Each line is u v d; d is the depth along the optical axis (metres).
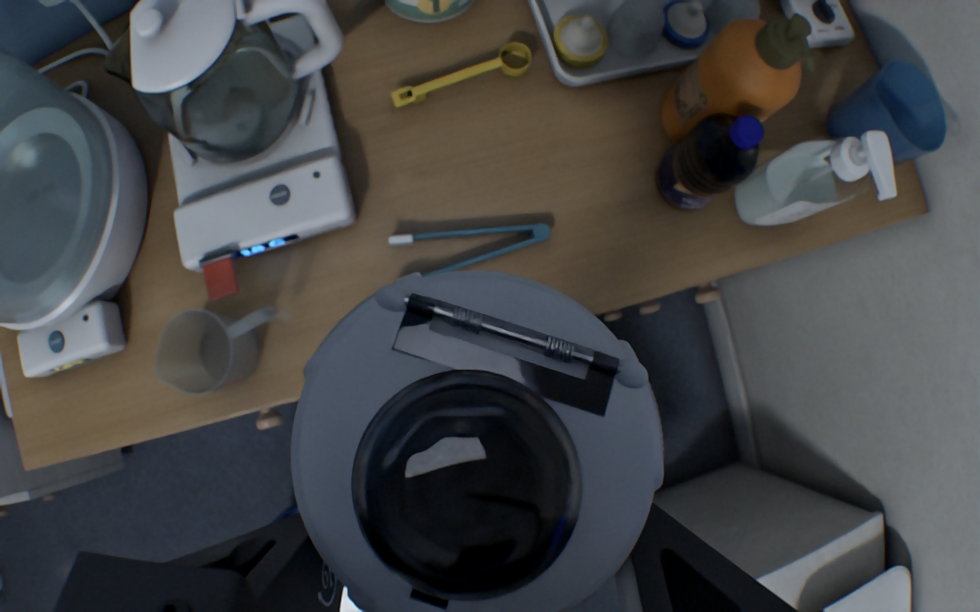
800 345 1.036
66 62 0.585
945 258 0.585
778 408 1.181
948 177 0.540
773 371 1.171
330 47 0.491
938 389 0.645
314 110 0.561
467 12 0.591
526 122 0.586
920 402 0.693
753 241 0.583
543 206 0.582
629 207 0.583
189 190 0.556
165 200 0.577
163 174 0.579
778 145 0.589
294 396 0.570
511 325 0.105
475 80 0.587
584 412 0.101
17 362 0.566
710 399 1.424
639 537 0.108
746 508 1.103
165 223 0.576
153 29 0.367
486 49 0.589
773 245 0.583
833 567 0.794
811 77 0.594
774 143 0.589
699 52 0.588
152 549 1.386
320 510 0.097
